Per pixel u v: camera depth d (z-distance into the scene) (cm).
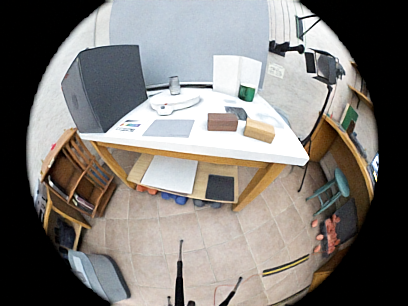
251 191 44.7
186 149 26.9
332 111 51.0
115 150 124.3
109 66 22.3
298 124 80.5
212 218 70.7
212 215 72.4
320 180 80.3
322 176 83.6
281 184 86.8
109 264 24.6
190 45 45.9
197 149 26.2
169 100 38.2
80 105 21.2
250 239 56.1
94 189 62.2
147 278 30.8
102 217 58.6
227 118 27.2
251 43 38.2
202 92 60.1
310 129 78.5
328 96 29.7
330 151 76.0
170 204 78.3
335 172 38.7
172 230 63.2
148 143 27.8
